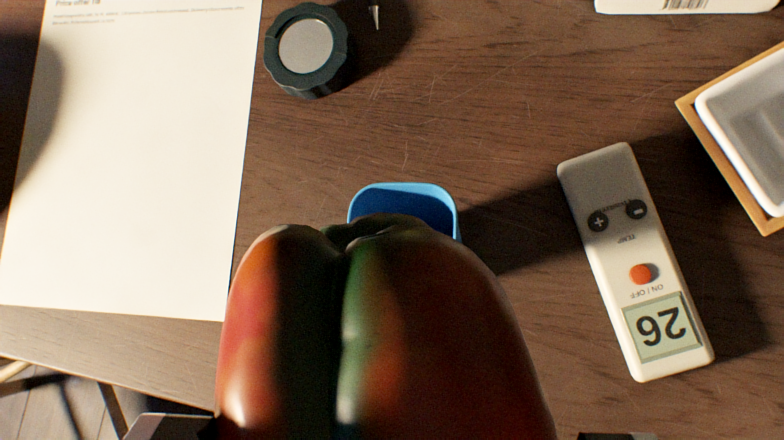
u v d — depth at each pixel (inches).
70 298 20.77
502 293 5.22
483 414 4.53
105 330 20.30
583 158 17.22
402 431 4.41
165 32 21.81
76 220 21.25
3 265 21.57
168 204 20.58
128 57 21.96
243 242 19.77
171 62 21.53
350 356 4.73
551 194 17.91
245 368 4.85
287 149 20.00
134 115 21.48
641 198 16.67
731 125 16.28
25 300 21.13
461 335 4.71
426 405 4.45
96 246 20.90
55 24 22.92
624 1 17.64
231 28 21.25
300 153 19.88
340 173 19.46
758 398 15.87
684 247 16.88
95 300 20.55
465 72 19.13
